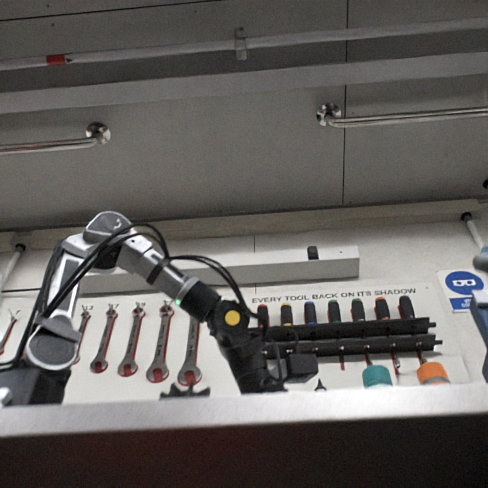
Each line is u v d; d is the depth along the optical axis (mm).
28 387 651
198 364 1454
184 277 954
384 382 1247
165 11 1569
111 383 1430
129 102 1648
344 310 1559
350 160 1852
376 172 1879
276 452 560
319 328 1457
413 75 1594
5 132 1796
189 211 1978
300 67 1583
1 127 1785
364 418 527
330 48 1629
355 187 1915
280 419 533
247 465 574
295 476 586
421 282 1646
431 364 1277
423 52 1635
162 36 1610
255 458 566
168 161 1857
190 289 935
